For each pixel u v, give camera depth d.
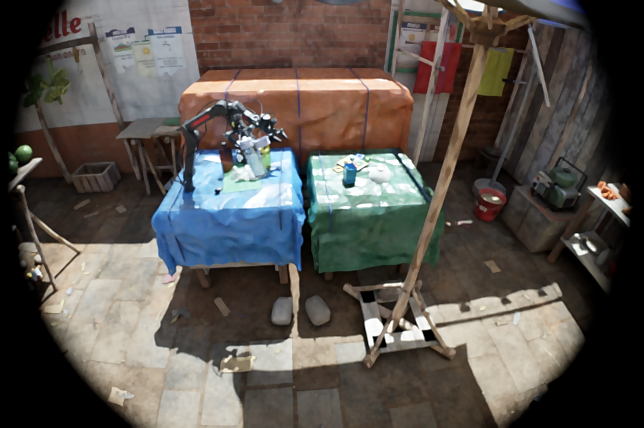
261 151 1.824
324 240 1.683
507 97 3.202
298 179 1.918
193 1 2.345
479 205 2.630
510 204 2.535
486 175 3.298
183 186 1.706
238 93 2.030
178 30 2.464
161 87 2.744
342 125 2.235
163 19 2.393
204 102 2.024
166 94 2.791
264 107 2.081
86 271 2.018
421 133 2.232
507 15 2.654
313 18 2.549
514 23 0.709
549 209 2.187
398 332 1.647
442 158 3.616
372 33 2.676
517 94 3.110
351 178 1.819
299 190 1.856
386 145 2.374
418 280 2.002
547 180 2.214
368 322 1.704
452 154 1.051
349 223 1.631
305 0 2.453
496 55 2.728
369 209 1.634
